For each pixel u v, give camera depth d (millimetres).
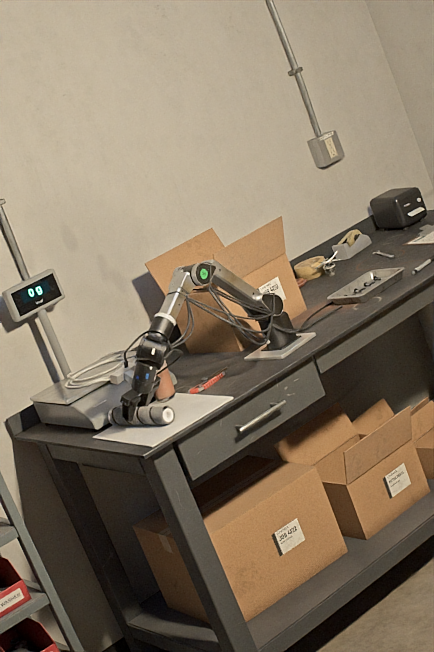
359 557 3561
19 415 3680
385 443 3684
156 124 4042
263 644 3275
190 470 3167
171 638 3511
